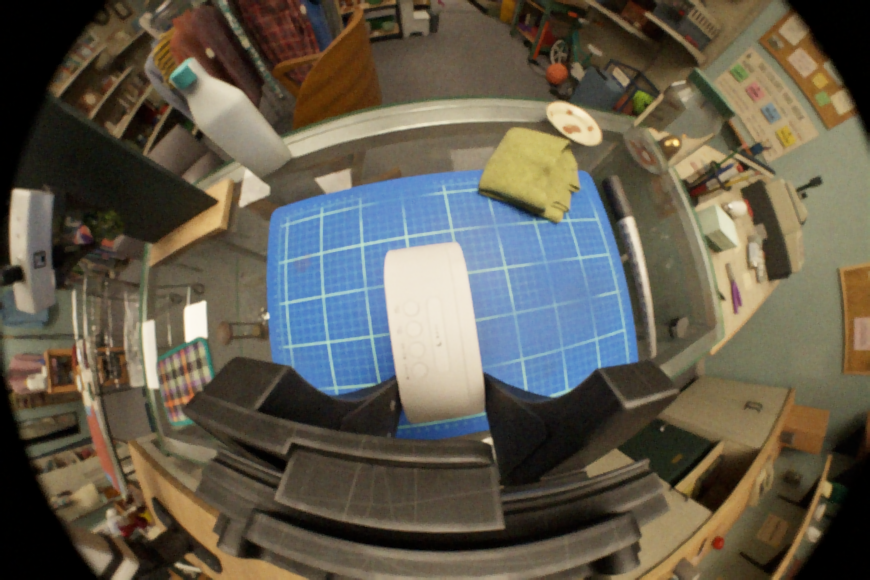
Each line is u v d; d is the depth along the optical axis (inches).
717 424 23.10
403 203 8.20
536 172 7.37
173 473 4.93
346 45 10.02
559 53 54.26
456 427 7.12
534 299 7.89
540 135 7.61
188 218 7.02
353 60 11.75
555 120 9.28
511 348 7.60
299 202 8.05
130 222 4.38
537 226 8.33
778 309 18.51
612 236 8.50
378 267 7.80
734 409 22.65
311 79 9.77
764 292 11.40
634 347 7.82
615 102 40.32
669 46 21.17
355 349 7.35
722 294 10.13
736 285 10.40
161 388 6.19
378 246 7.91
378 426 3.08
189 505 4.08
